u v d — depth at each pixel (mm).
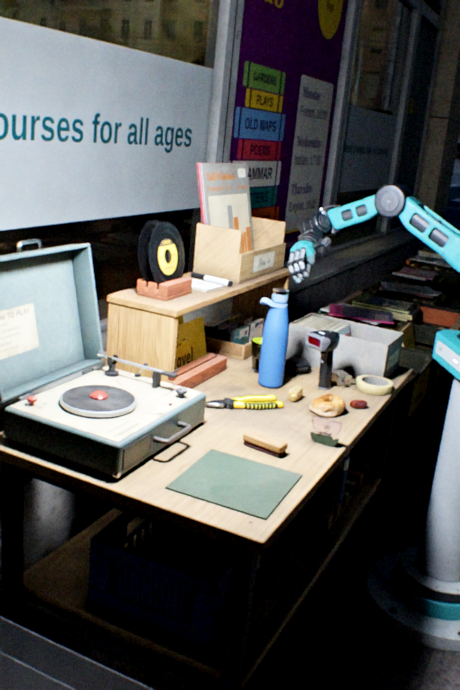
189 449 1554
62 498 2409
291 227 4569
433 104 7367
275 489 1410
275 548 1785
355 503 2152
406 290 3796
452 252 2077
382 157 6230
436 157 7465
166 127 3002
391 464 3371
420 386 2616
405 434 2545
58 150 2420
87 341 1784
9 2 6781
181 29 6747
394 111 6417
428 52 6939
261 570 1705
